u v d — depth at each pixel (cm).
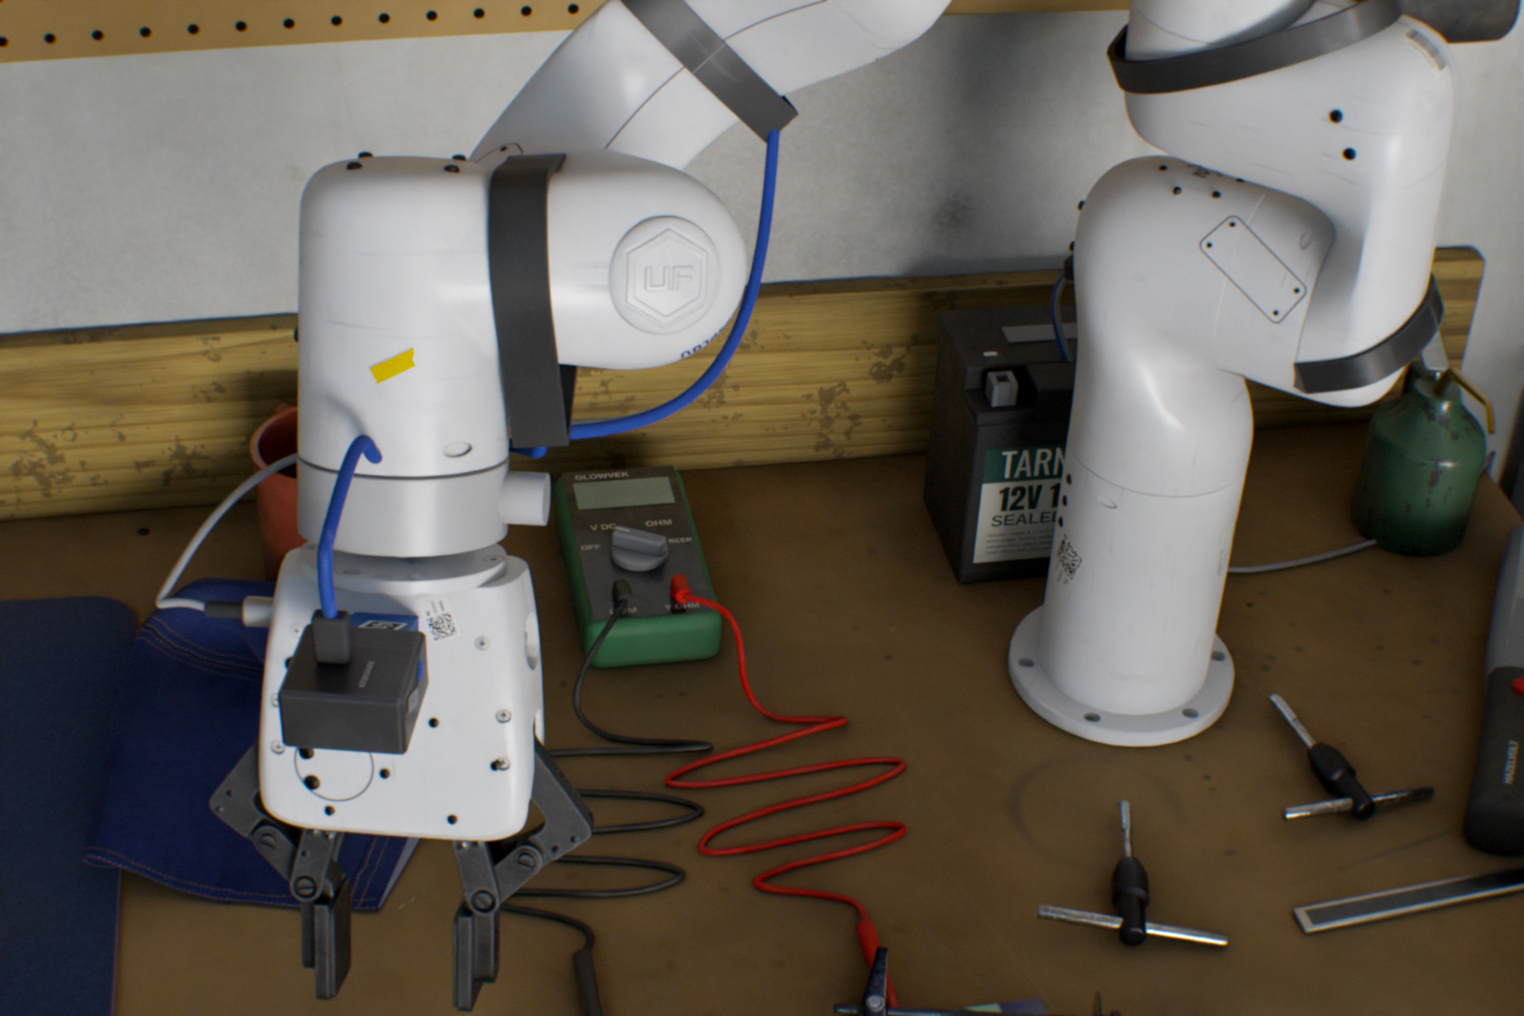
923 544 146.8
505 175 84.2
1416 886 124.0
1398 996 118.1
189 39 129.0
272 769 89.1
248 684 132.6
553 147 91.0
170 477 145.0
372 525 84.9
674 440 150.3
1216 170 115.1
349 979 116.4
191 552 91.0
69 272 138.1
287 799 89.3
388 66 134.6
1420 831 127.9
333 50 133.4
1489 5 135.8
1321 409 158.3
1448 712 136.0
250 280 140.7
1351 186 109.7
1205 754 132.4
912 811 127.8
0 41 126.9
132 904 119.6
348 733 80.4
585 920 120.4
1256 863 125.5
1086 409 125.2
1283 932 121.5
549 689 134.5
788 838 125.3
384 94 135.5
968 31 140.0
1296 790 130.2
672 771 129.6
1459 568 147.1
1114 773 130.8
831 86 140.4
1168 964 119.5
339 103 135.3
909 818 127.4
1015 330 141.1
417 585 85.5
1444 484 144.6
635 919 120.6
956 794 129.0
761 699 134.6
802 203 144.6
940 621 140.9
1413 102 107.7
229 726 129.4
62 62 130.6
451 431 84.7
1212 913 122.5
